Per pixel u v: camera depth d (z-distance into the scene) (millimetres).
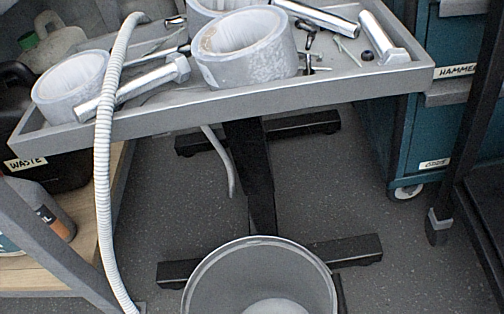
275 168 907
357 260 653
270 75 319
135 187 948
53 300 736
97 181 315
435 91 456
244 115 329
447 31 408
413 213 741
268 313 647
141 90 353
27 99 541
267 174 743
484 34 368
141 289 729
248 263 586
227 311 614
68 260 492
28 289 550
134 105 378
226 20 358
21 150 342
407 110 498
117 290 399
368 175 838
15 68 526
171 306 692
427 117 515
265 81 321
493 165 525
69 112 333
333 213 783
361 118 763
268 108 324
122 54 340
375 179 826
